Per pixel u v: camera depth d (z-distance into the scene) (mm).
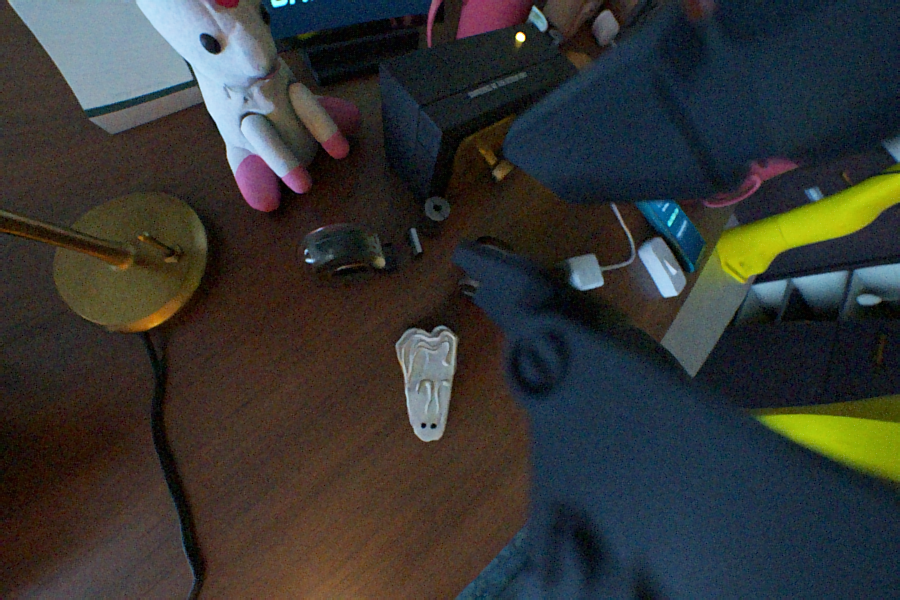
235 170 160
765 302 1319
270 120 139
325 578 159
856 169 838
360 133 222
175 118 184
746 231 532
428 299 212
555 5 277
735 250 557
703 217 334
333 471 174
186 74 176
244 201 189
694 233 299
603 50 349
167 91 171
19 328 137
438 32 268
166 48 175
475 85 148
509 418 211
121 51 166
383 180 219
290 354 180
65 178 157
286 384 176
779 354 910
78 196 157
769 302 1300
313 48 195
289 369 178
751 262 550
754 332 1087
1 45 162
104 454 138
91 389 142
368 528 172
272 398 172
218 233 180
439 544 181
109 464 138
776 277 1214
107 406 143
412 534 178
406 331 192
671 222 289
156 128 179
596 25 331
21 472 127
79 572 126
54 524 127
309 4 174
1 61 160
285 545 157
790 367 841
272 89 126
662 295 281
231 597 142
